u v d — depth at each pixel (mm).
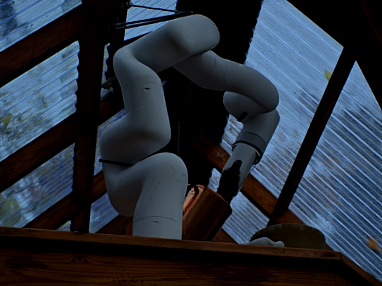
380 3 2950
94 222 4454
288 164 3870
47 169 3625
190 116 4016
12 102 3052
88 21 2889
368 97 3240
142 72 1810
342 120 3402
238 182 2076
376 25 2921
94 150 3584
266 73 3598
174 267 1400
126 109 1809
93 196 3937
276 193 4066
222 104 3998
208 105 4088
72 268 1376
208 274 1401
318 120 3399
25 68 2774
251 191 4061
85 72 3185
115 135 1804
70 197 3919
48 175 3686
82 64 3168
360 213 3650
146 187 1708
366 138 3360
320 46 3269
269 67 3575
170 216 1679
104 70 3384
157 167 1719
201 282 1392
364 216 3639
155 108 1784
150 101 1787
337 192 3687
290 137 3721
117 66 1846
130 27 3005
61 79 3210
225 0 3541
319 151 3647
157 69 1889
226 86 2053
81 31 2868
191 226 1973
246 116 2170
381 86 2948
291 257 1420
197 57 1995
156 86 1809
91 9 2898
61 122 3395
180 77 3976
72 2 2912
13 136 3235
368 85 3194
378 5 2965
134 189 1750
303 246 1675
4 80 2733
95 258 1390
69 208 3888
